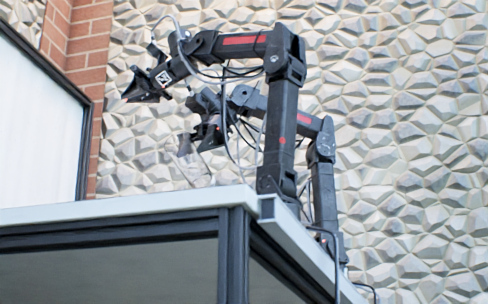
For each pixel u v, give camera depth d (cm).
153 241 122.7
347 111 262.5
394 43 266.9
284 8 286.1
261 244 124.5
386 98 260.0
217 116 198.0
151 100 189.5
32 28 286.0
